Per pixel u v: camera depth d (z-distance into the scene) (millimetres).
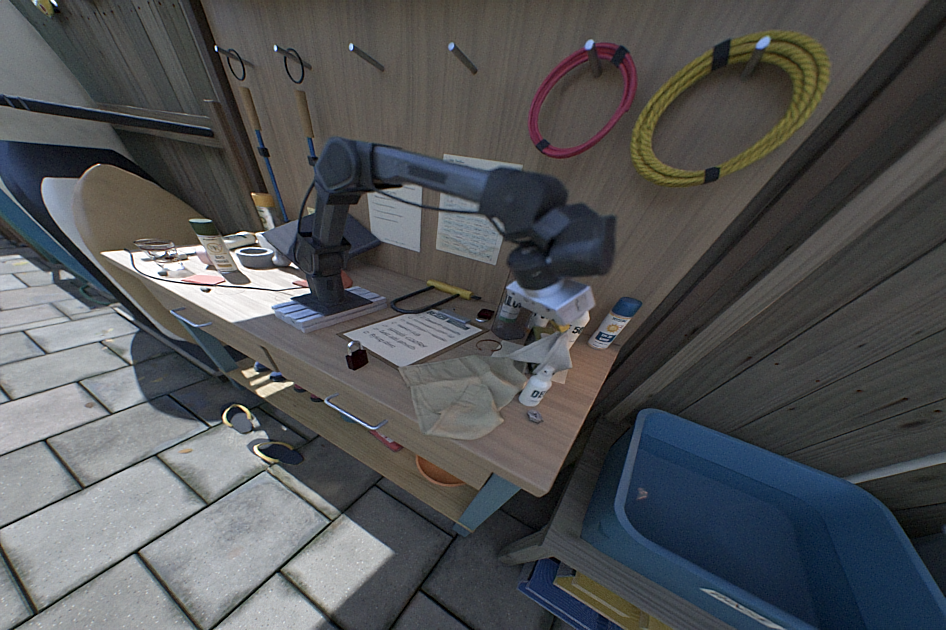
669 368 712
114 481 1025
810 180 423
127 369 1480
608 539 536
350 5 589
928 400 556
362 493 1100
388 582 881
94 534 891
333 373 538
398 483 987
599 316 751
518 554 801
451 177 318
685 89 442
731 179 478
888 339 530
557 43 478
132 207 1134
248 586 834
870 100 370
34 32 1044
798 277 490
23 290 1968
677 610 534
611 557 590
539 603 867
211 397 1395
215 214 1492
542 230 288
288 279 867
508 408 517
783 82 396
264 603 807
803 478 626
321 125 803
